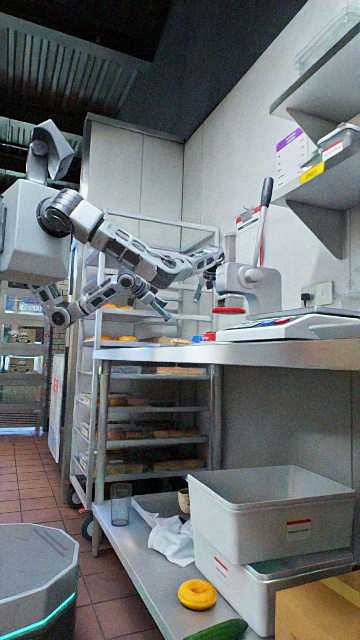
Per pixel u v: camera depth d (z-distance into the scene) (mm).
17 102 4909
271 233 1870
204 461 2305
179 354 971
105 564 1723
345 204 1396
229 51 2396
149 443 2082
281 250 1791
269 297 1203
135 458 2360
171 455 2319
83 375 2527
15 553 1246
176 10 3327
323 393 1494
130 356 1344
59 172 1420
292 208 1378
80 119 5215
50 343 4804
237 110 2254
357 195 1319
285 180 1793
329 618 788
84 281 2495
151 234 2788
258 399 1868
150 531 1542
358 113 1427
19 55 4214
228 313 1195
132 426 2332
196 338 1707
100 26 3738
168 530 1416
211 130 2544
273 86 1945
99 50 3707
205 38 2737
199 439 2194
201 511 1162
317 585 905
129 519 1650
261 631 964
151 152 2841
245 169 2127
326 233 1429
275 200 1382
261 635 964
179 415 2670
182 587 1105
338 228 1454
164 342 2211
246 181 2109
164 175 2866
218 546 1063
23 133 5638
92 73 4443
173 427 2306
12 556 1227
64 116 5157
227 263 1158
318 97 1349
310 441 1538
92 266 2508
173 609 1064
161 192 2845
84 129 2714
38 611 1054
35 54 4192
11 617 1011
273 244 1850
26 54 4142
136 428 2236
